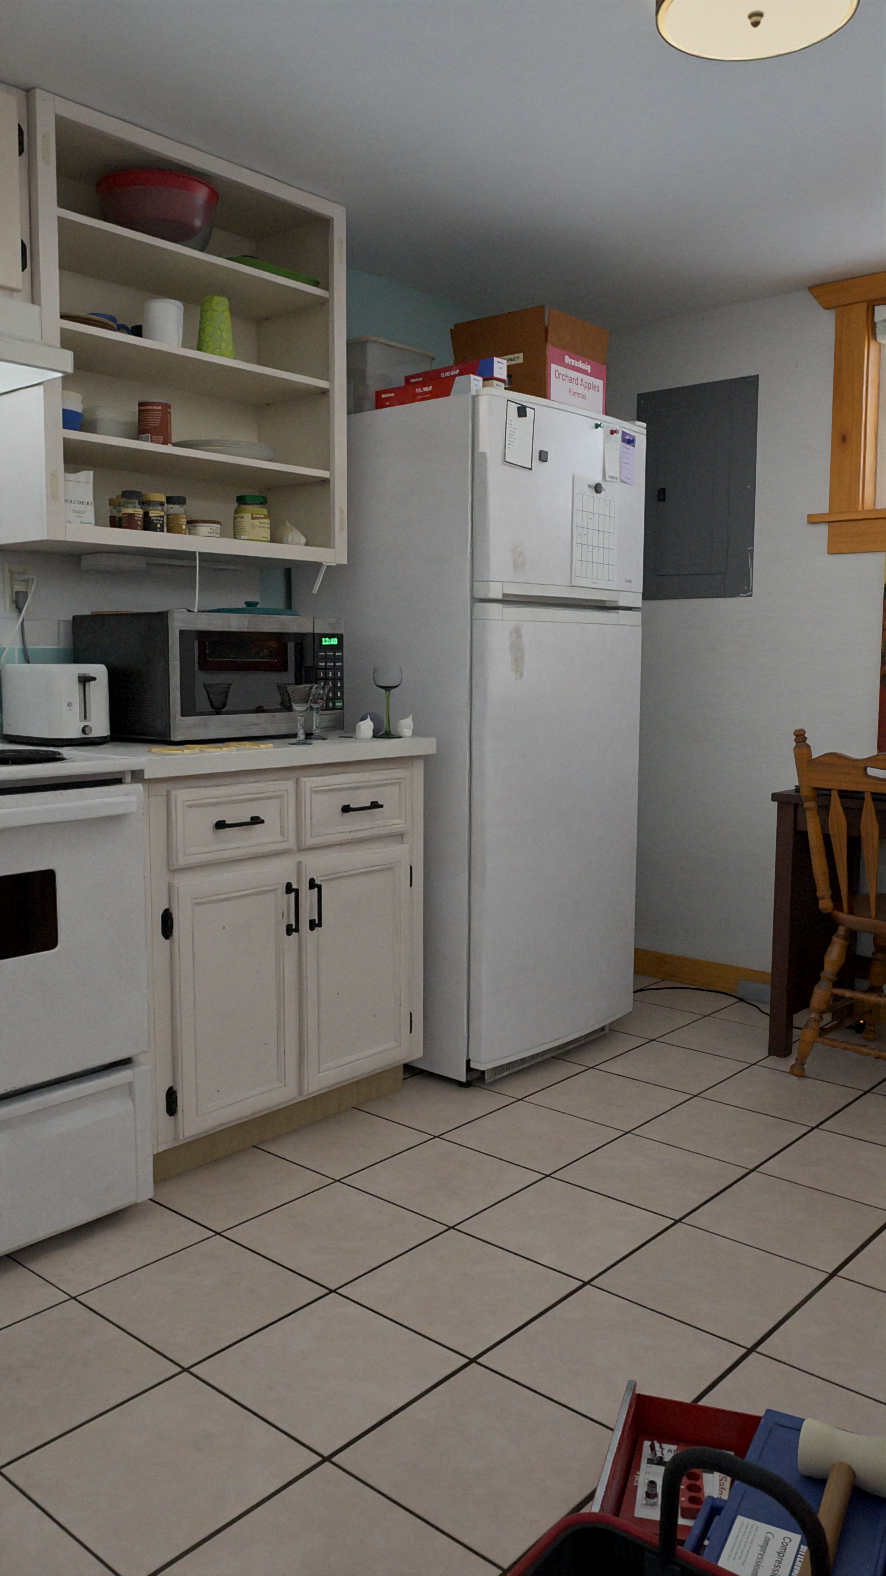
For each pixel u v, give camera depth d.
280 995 2.639
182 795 2.397
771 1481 0.788
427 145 2.622
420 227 3.129
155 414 2.717
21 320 2.355
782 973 3.318
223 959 2.518
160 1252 2.236
